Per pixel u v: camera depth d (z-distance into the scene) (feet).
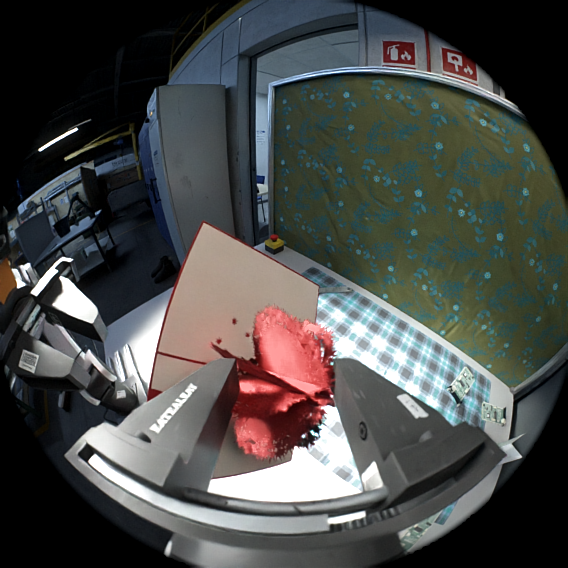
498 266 0.928
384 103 0.971
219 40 1.515
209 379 0.262
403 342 1.680
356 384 0.251
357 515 0.534
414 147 1.067
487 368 1.229
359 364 0.310
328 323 1.884
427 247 1.465
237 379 0.336
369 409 0.192
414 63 0.635
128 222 11.598
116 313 4.616
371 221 1.803
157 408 0.174
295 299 0.732
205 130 2.998
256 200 4.846
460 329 1.461
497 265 0.934
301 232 2.650
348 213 1.958
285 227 2.838
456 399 1.080
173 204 3.546
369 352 1.616
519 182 0.457
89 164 10.185
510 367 0.935
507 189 0.592
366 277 2.208
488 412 0.845
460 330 1.464
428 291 1.645
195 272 0.483
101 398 0.698
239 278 0.579
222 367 0.303
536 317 0.618
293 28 0.916
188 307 0.457
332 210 2.091
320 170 1.899
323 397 0.322
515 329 0.868
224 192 4.376
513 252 0.753
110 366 1.209
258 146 9.781
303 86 1.307
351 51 2.208
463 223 1.080
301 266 2.638
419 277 1.668
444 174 1.006
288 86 1.401
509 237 0.747
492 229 0.868
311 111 1.488
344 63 3.123
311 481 0.801
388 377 1.405
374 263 2.030
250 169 4.132
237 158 3.746
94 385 0.673
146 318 1.801
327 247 2.442
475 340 1.326
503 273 0.899
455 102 0.514
